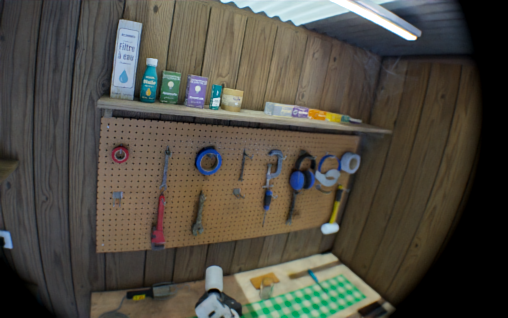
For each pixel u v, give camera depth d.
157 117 0.918
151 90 0.769
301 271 1.306
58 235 0.856
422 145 1.084
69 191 0.846
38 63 0.729
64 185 0.834
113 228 0.912
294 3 0.842
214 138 0.999
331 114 1.121
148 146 0.901
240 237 1.164
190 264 1.116
